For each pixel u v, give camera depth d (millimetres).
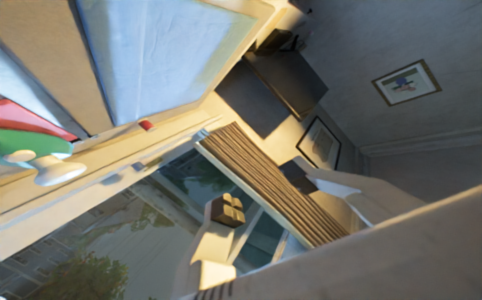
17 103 157
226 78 900
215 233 69
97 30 122
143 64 190
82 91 177
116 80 187
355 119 1665
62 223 361
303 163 67
